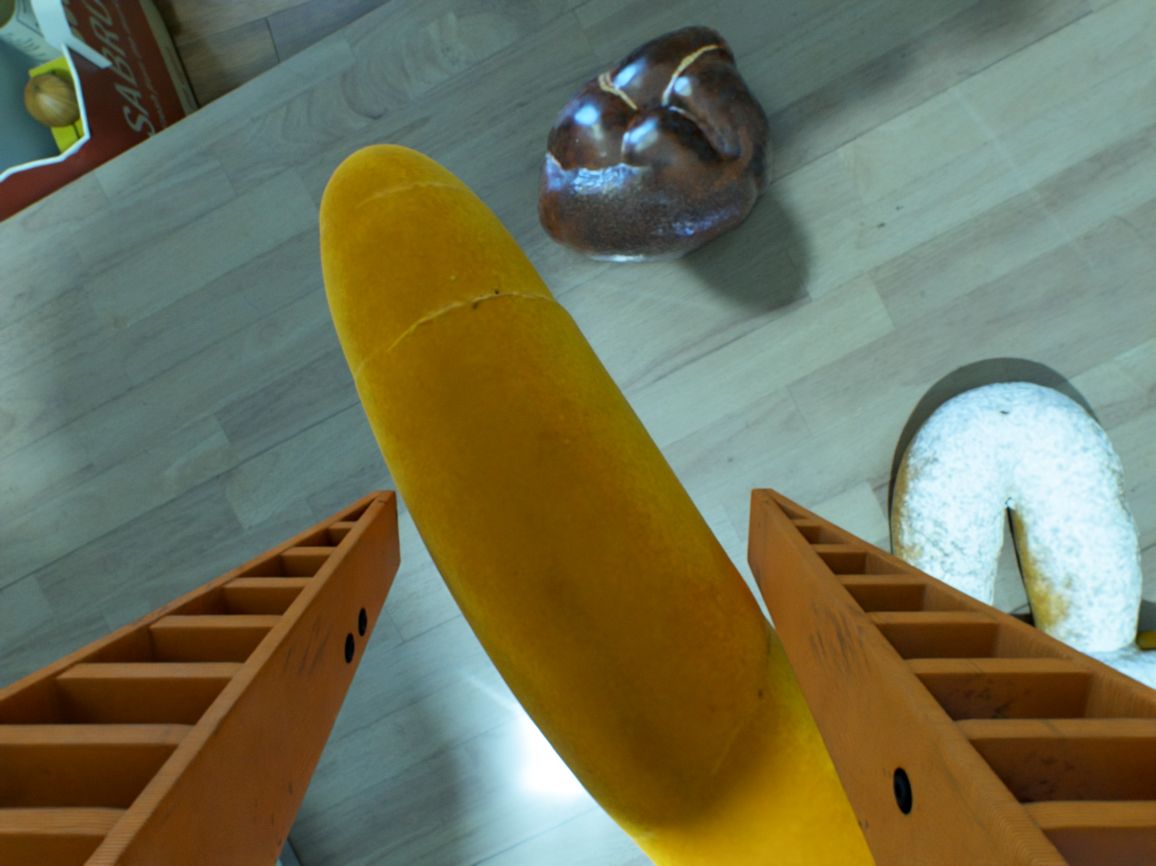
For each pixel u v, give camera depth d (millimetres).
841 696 101
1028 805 66
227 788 78
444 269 139
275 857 90
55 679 86
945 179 379
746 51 382
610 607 128
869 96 380
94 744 74
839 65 380
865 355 386
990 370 383
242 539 409
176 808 68
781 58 381
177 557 412
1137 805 65
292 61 395
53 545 415
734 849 127
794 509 140
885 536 390
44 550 416
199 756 72
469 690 406
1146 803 66
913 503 359
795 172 383
